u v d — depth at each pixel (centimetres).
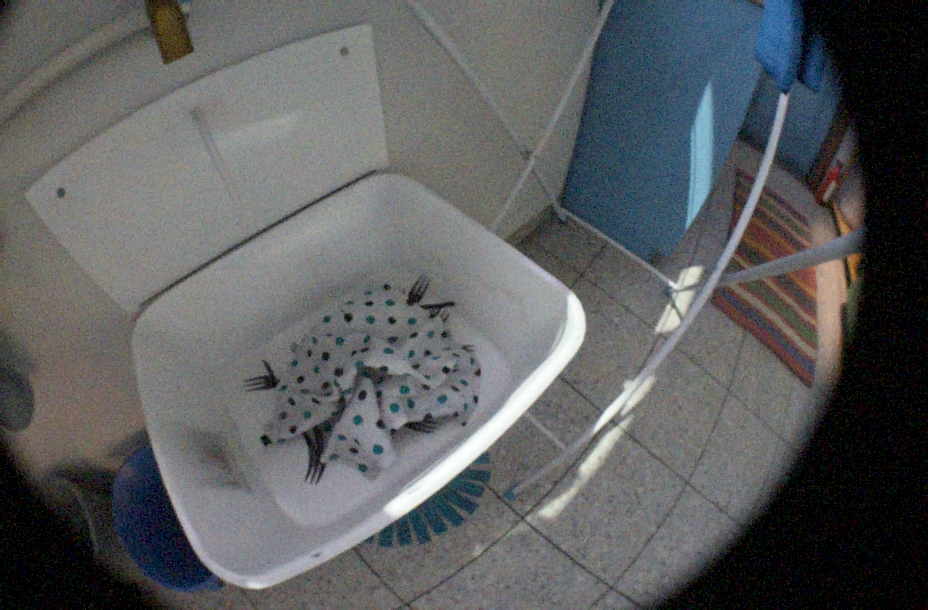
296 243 38.5
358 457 29.6
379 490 27.5
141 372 23.1
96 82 17.0
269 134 30.7
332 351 35.2
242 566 12.6
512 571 35.3
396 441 31.8
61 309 21.9
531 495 47.2
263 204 34.6
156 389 23.5
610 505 41.1
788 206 91.0
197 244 31.2
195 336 34.0
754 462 32.3
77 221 20.2
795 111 96.7
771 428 36.0
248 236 35.4
